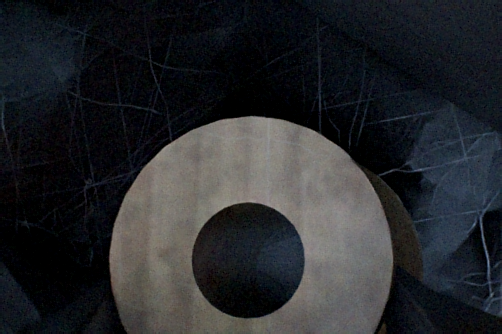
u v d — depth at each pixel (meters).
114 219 0.347
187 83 0.347
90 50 0.354
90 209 0.349
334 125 0.336
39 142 0.354
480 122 0.328
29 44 0.358
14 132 0.356
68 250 0.349
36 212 0.352
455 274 0.326
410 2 0.217
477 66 0.238
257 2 0.345
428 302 0.260
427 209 0.329
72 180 0.351
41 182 0.353
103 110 0.351
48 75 0.356
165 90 0.348
